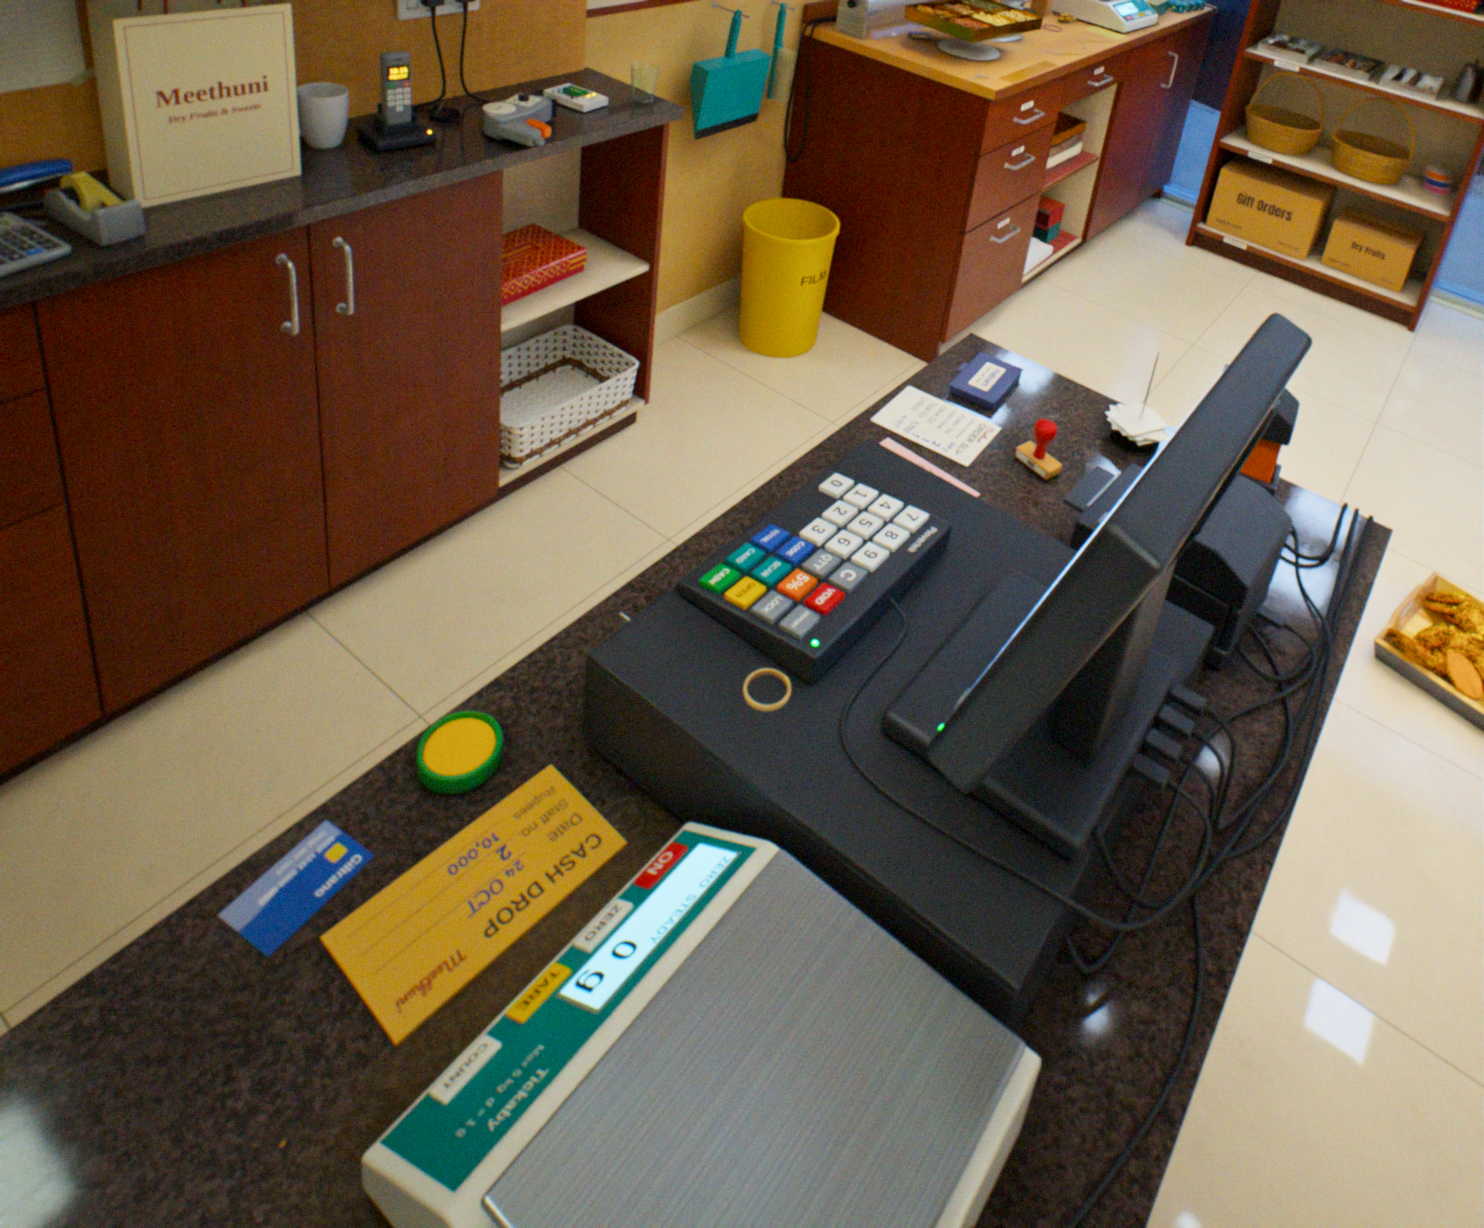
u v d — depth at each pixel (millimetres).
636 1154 596
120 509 1642
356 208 1796
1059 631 654
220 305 1673
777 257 3004
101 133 1711
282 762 1790
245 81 1698
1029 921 752
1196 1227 1411
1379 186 3981
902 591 1008
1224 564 1092
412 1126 635
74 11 1625
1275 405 1292
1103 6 3734
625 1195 579
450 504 2223
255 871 798
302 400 1850
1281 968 1741
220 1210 625
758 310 3090
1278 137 4318
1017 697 685
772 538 1023
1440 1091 1610
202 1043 696
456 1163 601
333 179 1823
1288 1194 1461
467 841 839
